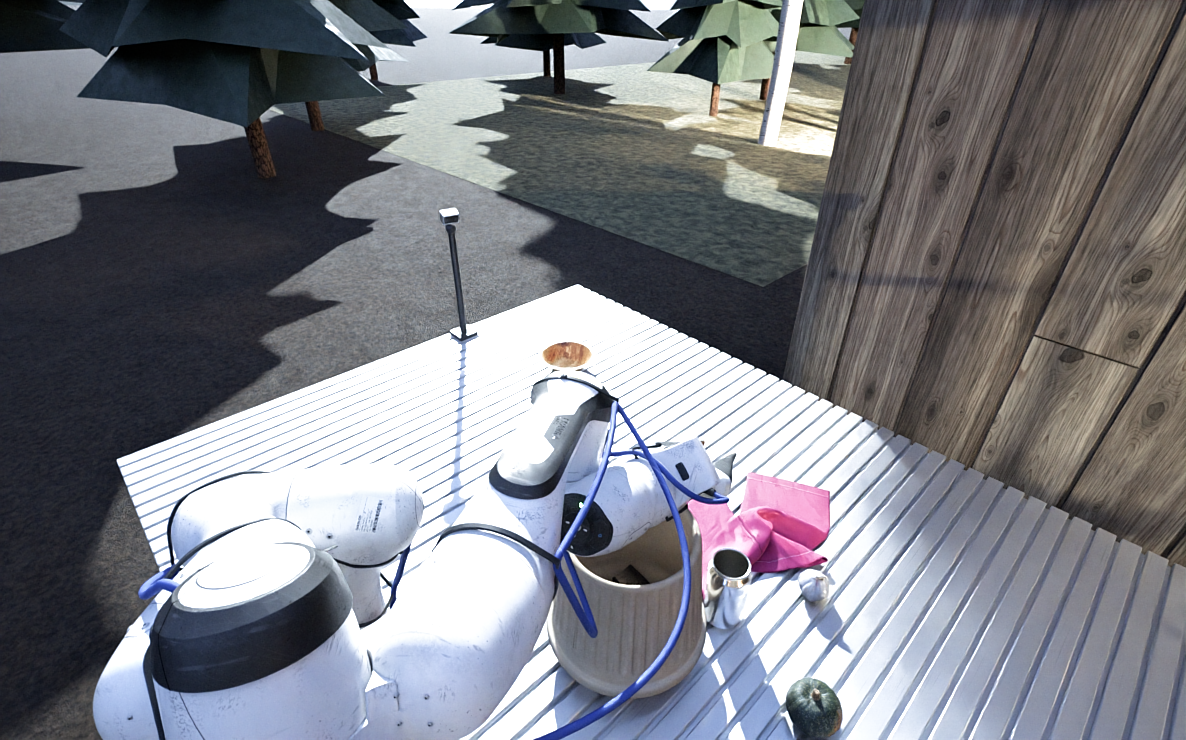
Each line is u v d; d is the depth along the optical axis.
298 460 1.238
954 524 1.122
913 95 1.254
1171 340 1.096
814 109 10.798
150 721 0.366
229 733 0.307
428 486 1.172
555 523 0.509
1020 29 1.090
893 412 1.555
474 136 8.370
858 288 1.505
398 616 0.389
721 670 0.860
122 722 0.365
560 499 0.526
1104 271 1.130
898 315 1.450
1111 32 1.006
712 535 1.073
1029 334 1.265
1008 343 1.297
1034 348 1.265
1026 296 1.240
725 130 8.993
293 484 0.629
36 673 1.754
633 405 1.413
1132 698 0.846
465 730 0.374
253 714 0.309
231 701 0.306
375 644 0.385
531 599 0.437
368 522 0.621
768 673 0.858
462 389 1.460
